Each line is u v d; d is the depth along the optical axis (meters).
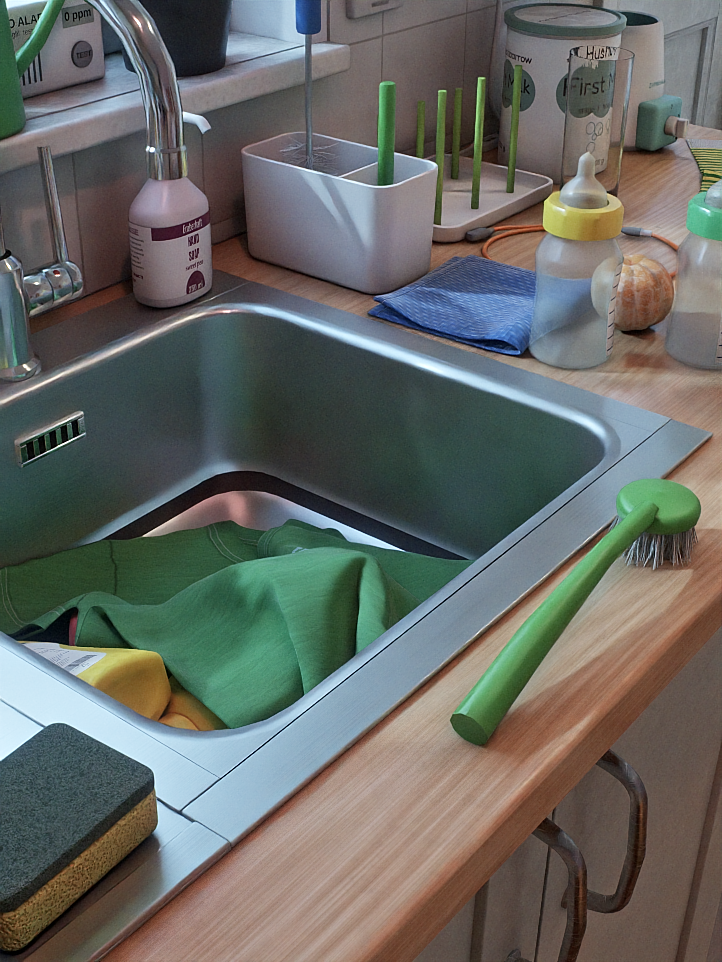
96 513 1.079
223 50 1.172
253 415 1.162
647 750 0.935
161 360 1.089
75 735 0.610
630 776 0.792
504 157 1.443
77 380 1.021
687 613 0.760
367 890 0.581
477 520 1.054
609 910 0.847
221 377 1.143
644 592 0.777
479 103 1.282
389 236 1.121
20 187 1.050
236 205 1.260
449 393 1.025
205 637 0.909
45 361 1.024
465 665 0.717
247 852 0.600
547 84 1.370
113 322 1.088
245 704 0.846
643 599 0.771
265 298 1.134
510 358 1.048
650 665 0.724
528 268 1.212
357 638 0.886
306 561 0.908
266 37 1.290
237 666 0.878
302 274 1.192
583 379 1.018
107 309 1.111
